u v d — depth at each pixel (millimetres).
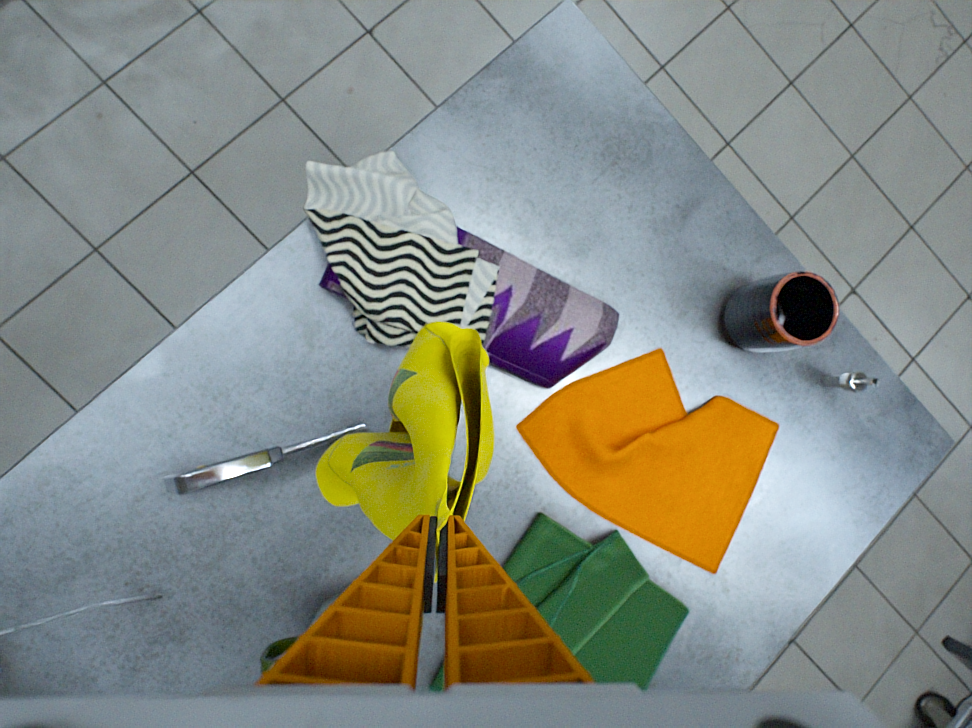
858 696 1614
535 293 533
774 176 1634
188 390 514
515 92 577
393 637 91
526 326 530
